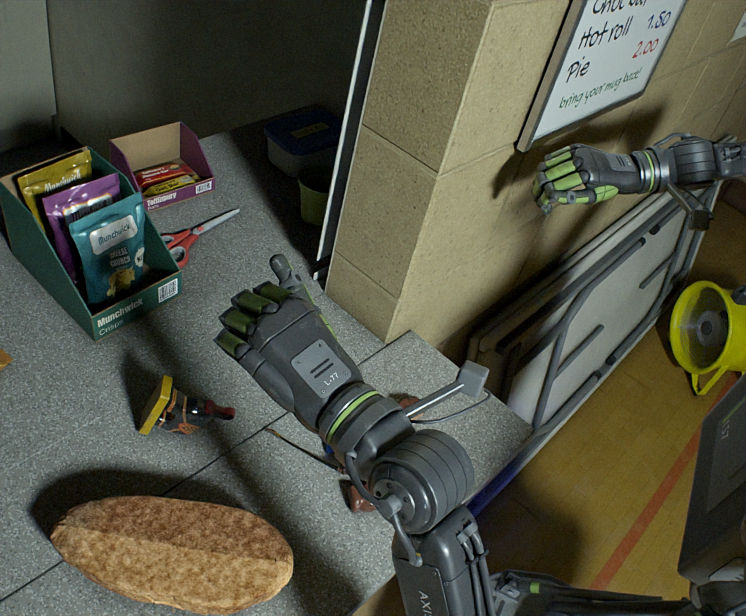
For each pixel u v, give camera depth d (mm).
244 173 1279
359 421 489
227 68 1726
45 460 773
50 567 683
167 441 830
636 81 1107
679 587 1803
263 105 1690
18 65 2393
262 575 654
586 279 1616
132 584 626
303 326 527
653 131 1478
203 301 1016
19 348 883
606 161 834
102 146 2486
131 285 976
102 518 669
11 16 2246
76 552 640
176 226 1129
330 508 808
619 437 2181
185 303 1006
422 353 1026
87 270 894
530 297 1438
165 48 1891
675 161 849
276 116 1460
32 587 662
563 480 2012
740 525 631
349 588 738
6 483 740
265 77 1635
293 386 514
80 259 945
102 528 661
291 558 679
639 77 1106
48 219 948
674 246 2368
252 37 1602
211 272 1065
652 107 1344
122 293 973
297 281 570
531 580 1485
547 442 2110
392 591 1661
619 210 1733
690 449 2198
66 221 897
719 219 3432
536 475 2008
